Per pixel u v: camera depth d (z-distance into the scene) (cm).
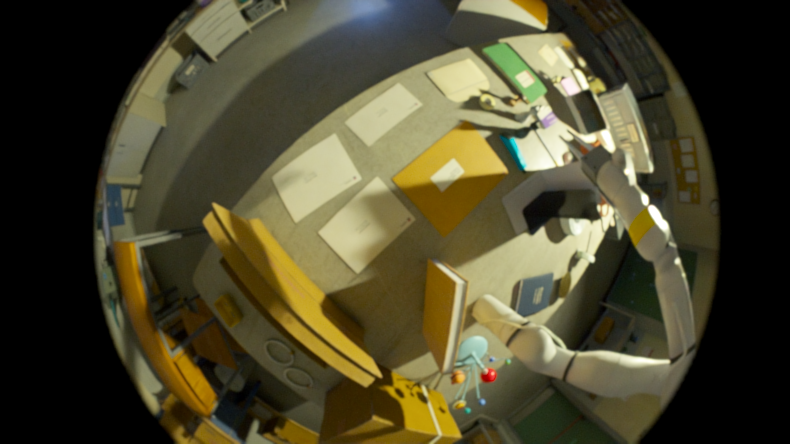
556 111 62.5
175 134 82.2
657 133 78.2
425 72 51.8
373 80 119.6
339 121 49.6
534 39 57.4
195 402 25.8
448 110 54.5
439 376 64.6
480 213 59.6
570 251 70.2
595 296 196.3
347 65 114.1
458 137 55.7
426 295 58.0
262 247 39.0
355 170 51.9
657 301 96.8
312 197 50.6
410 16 114.1
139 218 73.1
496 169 58.8
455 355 39.7
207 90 85.9
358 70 116.4
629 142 61.4
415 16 114.8
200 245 105.9
